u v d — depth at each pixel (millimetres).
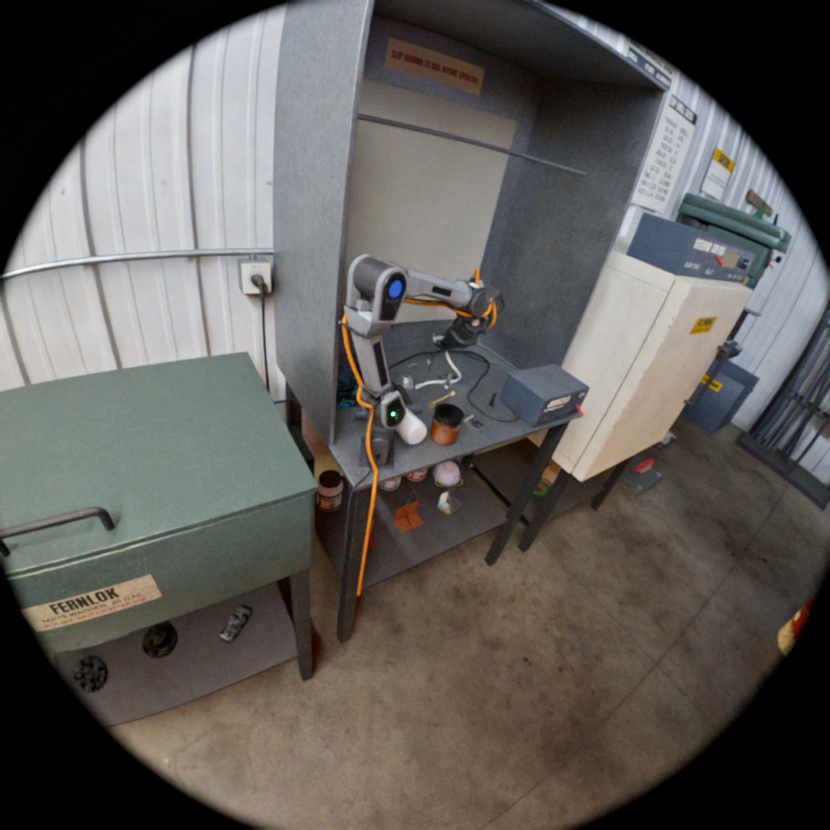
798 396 2653
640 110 823
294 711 1112
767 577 1858
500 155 1080
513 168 1151
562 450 1442
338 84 509
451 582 1592
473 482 1652
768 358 2977
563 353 1201
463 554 1715
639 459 2487
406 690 1226
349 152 530
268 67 715
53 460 564
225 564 625
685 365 1304
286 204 790
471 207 1141
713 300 1106
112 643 968
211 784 887
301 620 915
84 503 517
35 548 440
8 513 464
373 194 962
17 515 468
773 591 1780
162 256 804
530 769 1071
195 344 1001
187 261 861
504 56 885
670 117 1389
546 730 1176
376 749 1067
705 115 1514
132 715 833
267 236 944
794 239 2547
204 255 854
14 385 785
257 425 731
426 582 1572
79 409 670
